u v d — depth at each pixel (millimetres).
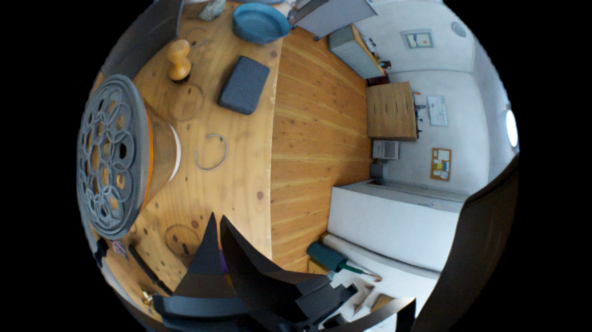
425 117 1575
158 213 133
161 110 123
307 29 997
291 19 949
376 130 1983
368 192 1513
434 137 1492
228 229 80
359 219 1333
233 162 214
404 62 1417
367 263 1087
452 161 1242
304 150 1288
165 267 125
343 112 1634
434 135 1487
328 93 1425
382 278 920
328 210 1637
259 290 52
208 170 187
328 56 1378
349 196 1440
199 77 151
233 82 164
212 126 184
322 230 1621
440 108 1292
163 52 87
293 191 1260
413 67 1426
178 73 106
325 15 741
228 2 112
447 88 1060
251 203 242
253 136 231
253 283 56
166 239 138
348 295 74
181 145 156
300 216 1351
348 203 1448
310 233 1484
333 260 1208
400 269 810
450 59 620
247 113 202
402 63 1469
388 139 2111
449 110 1156
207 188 190
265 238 267
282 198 1191
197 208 179
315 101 1311
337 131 1580
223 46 158
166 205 144
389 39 1047
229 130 203
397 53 1277
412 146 1847
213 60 157
